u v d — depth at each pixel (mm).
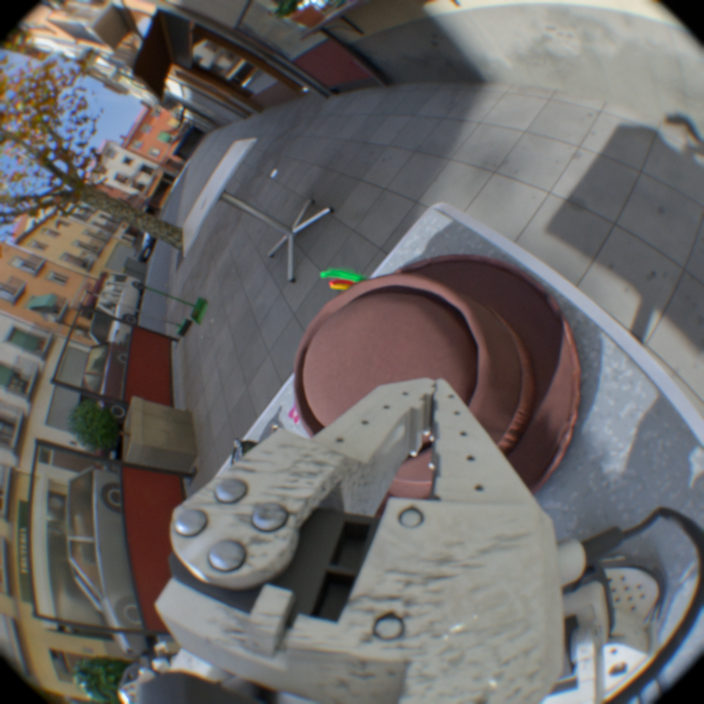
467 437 77
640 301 670
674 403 147
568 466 194
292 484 53
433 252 350
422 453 190
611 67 547
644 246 671
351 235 1757
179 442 2399
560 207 926
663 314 604
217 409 2360
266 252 2533
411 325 219
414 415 93
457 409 90
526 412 215
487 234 315
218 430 2258
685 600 66
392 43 1436
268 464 58
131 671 159
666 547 107
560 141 950
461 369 190
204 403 2592
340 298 291
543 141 1013
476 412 175
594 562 103
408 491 286
